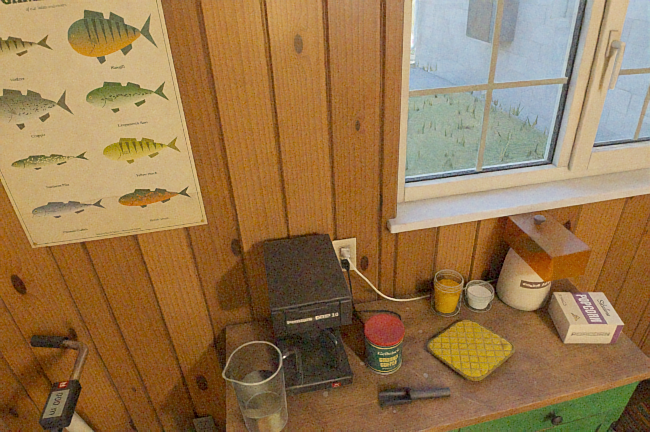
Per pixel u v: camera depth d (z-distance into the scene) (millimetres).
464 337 1200
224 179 1071
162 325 1264
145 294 1196
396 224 1205
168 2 853
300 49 950
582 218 1380
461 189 1327
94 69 883
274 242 1130
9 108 885
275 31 921
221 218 1124
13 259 1064
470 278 1417
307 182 1120
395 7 943
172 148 1003
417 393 1044
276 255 1079
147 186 1036
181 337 1300
